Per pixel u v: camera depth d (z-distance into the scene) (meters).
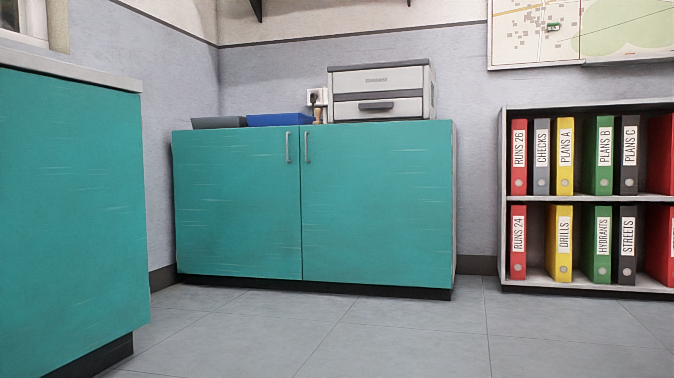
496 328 1.531
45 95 1.011
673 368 1.218
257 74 2.496
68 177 1.069
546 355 1.313
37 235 0.993
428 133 1.770
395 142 1.807
